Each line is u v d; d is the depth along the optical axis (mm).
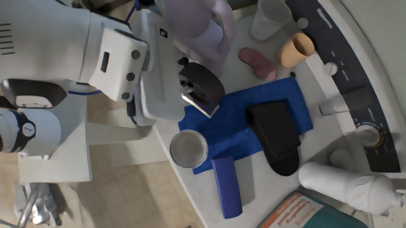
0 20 62
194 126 385
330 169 292
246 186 371
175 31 277
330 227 203
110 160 1208
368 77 293
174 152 310
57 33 101
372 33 337
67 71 125
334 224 202
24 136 272
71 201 1114
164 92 211
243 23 453
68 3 1108
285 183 377
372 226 349
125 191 1172
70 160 383
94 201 1134
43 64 104
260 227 335
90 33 120
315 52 404
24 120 280
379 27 307
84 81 150
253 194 368
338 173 263
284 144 376
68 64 120
